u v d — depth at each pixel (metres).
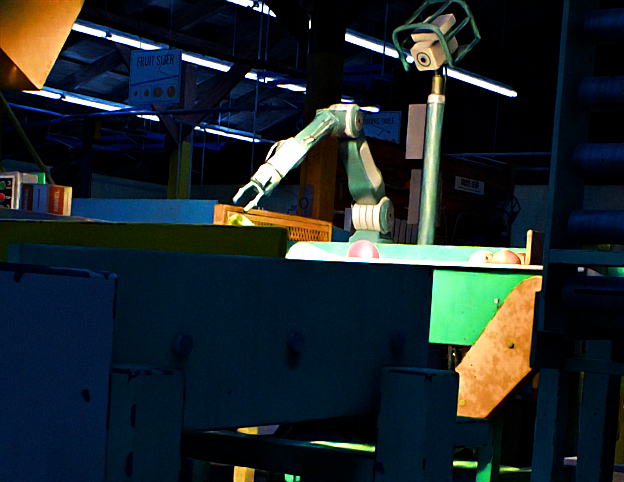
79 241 0.915
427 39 4.176
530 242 3.088
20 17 3.485
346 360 0.787
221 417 0.704
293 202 19.081
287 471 0.856
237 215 3.816
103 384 0.492
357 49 16.666
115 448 0.599
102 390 0.492
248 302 0.712
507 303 3.050
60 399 0.477
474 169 11.152
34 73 3.552
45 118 17.491
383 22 16.455
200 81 17.232
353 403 0.797
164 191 20.280
